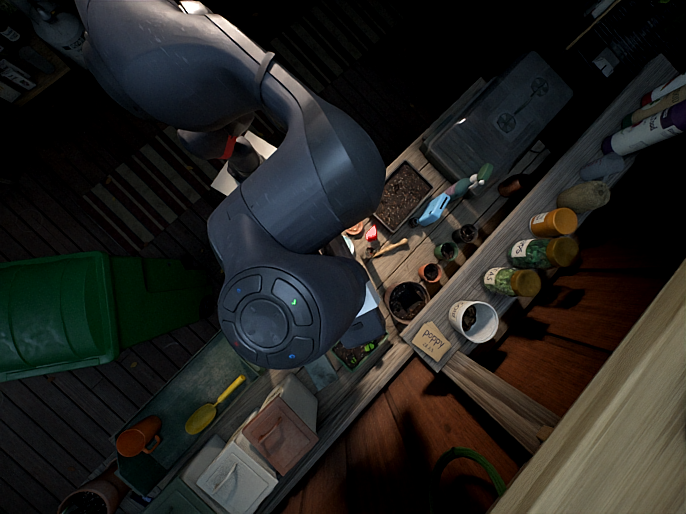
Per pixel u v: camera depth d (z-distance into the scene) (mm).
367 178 143
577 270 532
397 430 569
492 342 512
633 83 584
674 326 170
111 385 1534
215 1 1728
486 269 519
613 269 459
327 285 125
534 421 294
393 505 433
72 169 1573
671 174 524
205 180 1651
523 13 1991
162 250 1606
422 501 399
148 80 184
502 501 167
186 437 781
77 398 1510
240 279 113
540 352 440
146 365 1561
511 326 555
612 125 571
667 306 180
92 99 1608
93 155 1591
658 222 458
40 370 830
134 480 690
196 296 1436
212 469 608
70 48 1372
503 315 517
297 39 1770
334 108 143
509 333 532
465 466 389
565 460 159
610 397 165
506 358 488
